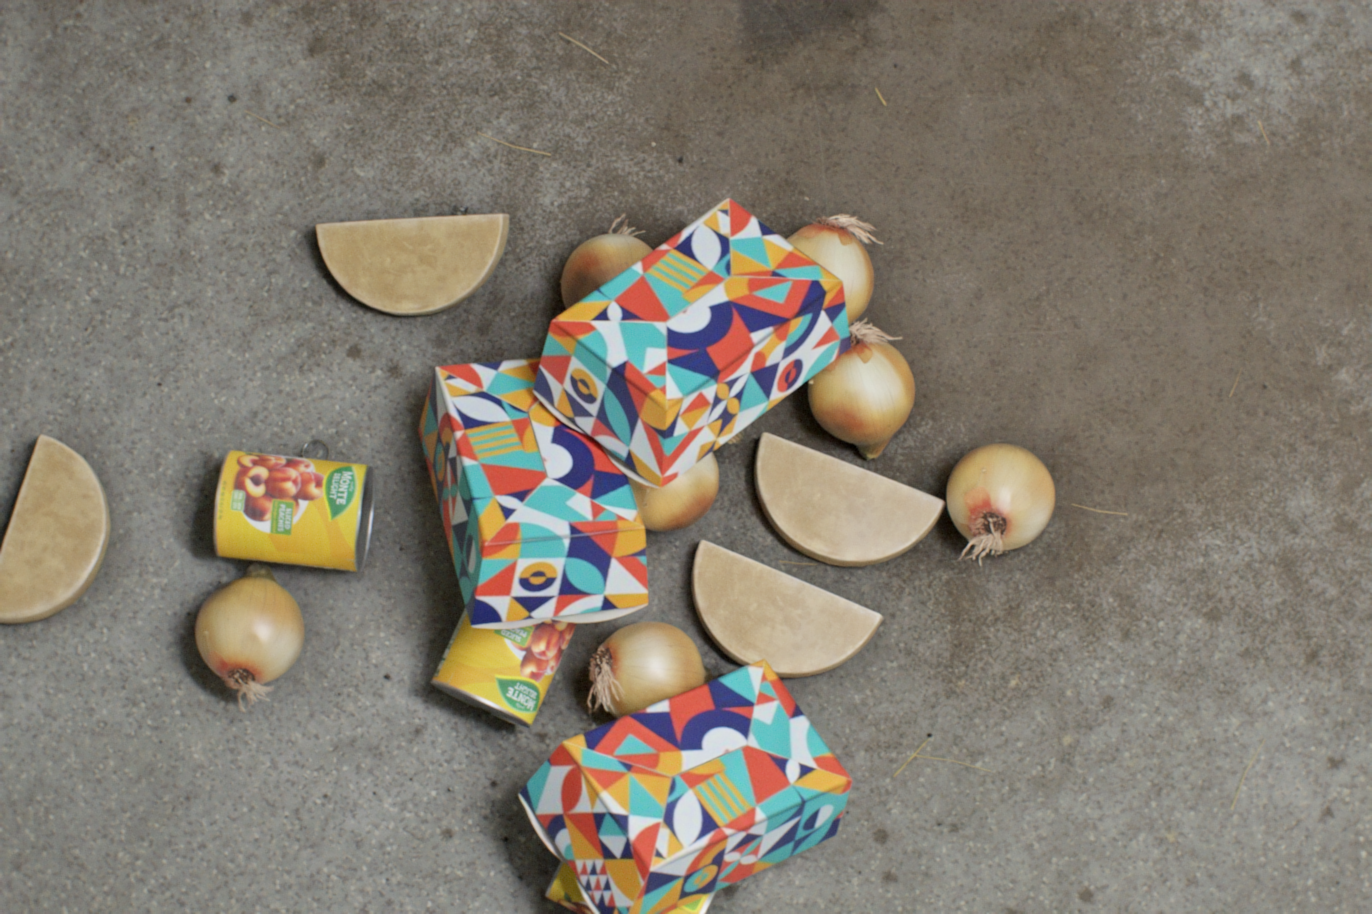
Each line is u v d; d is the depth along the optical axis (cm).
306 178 221.9
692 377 200.2
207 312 220.0
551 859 212.7
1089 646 215.6
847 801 213.5
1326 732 214.5
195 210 221.4
